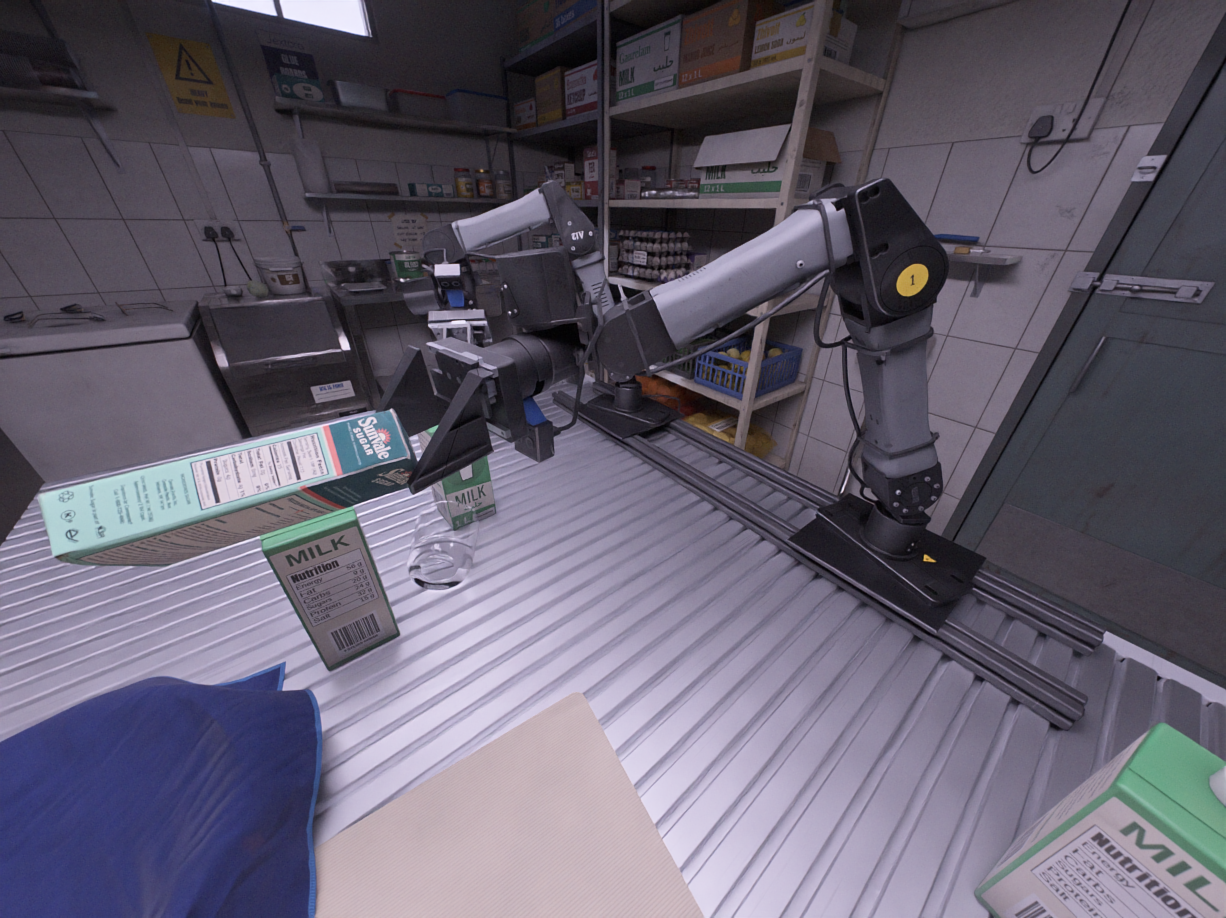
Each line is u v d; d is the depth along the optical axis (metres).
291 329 1.964
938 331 1.561
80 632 0.485
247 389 1.891
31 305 1.841
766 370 1.807
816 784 0.378
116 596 0.529
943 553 0.570
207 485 0.245
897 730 0.418
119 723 0.335
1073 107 1.147
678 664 0.474
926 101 1.408
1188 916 0.211
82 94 1.532
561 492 0.737
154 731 0.333
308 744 0.336
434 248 0.736
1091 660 0.477
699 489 0.731
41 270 1.820
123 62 1.737
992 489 1.568
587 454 0.858
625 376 0.884
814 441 2.096
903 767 0.380
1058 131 1.180
